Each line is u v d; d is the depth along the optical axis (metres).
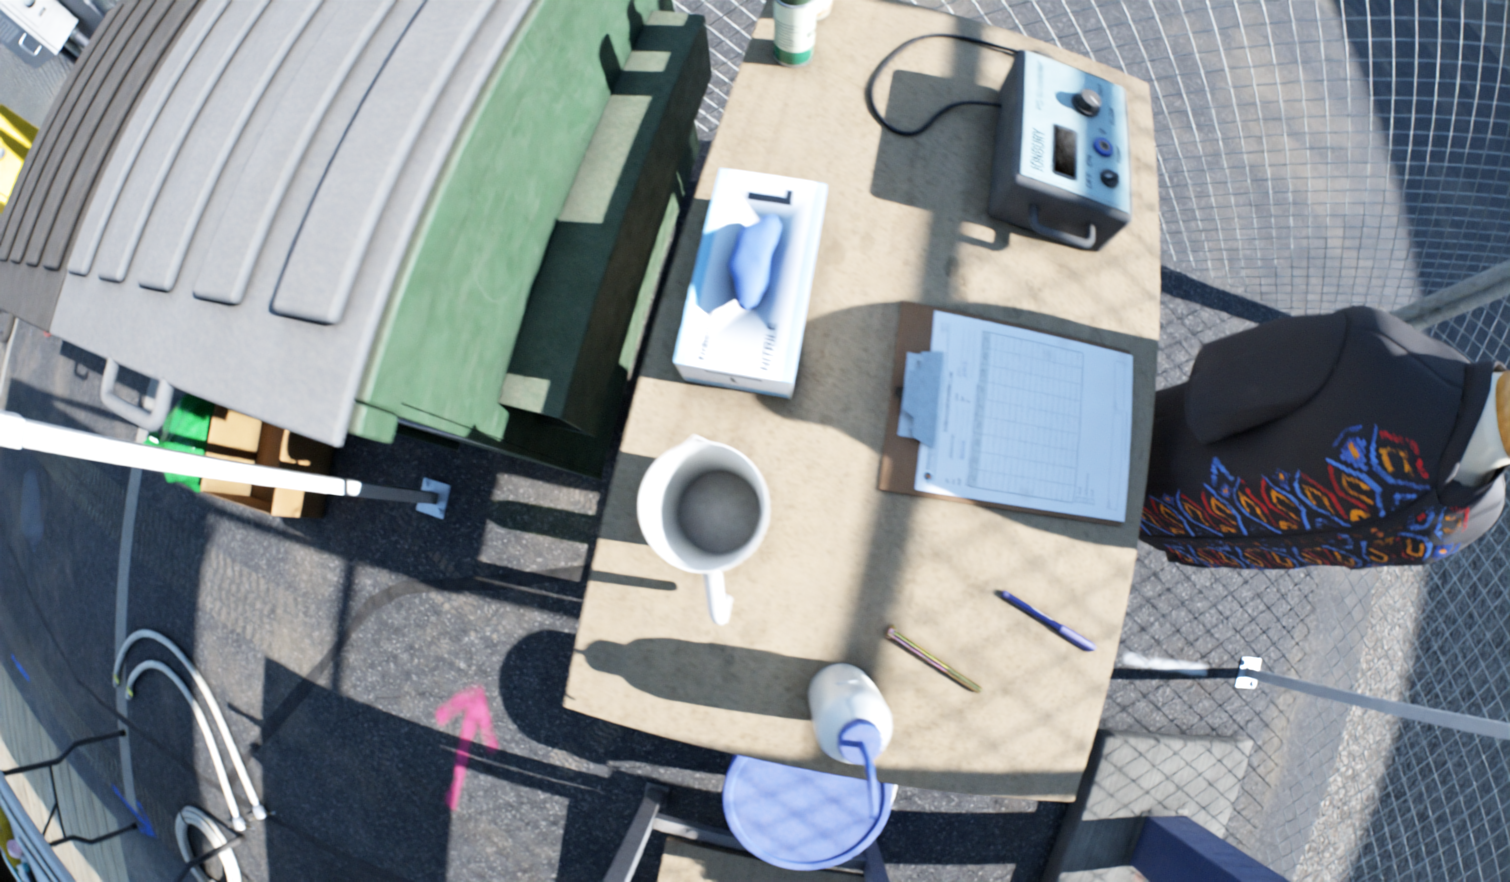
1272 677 1.237
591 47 0.727
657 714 0.638
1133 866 1.190
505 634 1.381
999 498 0.668
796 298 0.624
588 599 0.655
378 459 1.438
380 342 0.469
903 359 0.690
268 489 1.420
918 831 1.316
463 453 1.441
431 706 1.351
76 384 1.477
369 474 1.433
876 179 0.725
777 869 1.148
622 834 1.313
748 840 0.972
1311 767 1.306
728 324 0.620
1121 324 0.702
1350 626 1.370
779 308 0.623
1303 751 1.316
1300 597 1.387
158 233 0.457
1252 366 0.518
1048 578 0.659
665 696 0.641
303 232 0.449
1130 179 0.625
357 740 1.330
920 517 0.669
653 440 0.679
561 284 0.802
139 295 0.465
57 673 1.289
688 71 0.892
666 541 0.559
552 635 1.382
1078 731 0.633
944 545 0.664
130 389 1.470
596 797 1.326
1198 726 1.342
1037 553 0.663
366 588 1.391
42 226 0.475
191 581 1.379
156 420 0.445
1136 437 0.682
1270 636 1.373
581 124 0.787
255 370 0.449
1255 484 0.565
